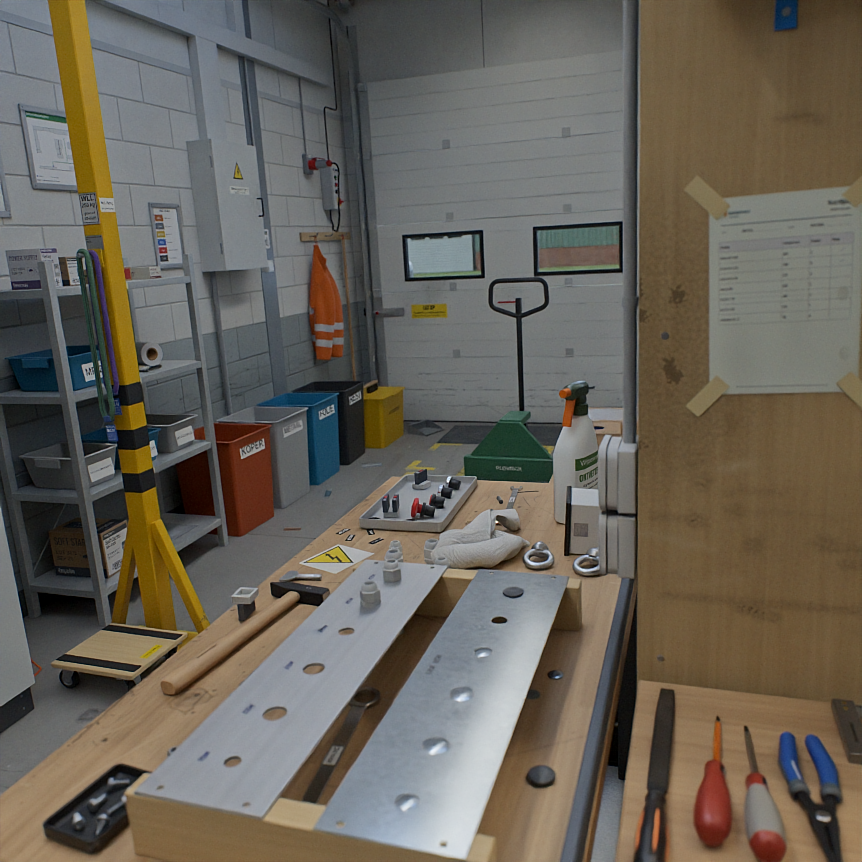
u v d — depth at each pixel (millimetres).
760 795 717
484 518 1430
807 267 815
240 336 4819
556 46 5533
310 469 4885
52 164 3386
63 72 2496
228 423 4376
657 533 934
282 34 5224
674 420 896
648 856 657
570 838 662
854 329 815
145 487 2822
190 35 4238
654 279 866
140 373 3447
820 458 856
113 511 3794
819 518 872
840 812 728
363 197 6177
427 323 6266
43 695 2692
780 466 872
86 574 3294
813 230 805
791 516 881
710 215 832
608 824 1656
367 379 6612
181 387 4276
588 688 950
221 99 4480
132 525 2858
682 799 756
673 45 805
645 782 782
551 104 5581
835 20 757
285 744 763
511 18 5581
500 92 5669
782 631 915
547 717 897
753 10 776
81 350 3386
